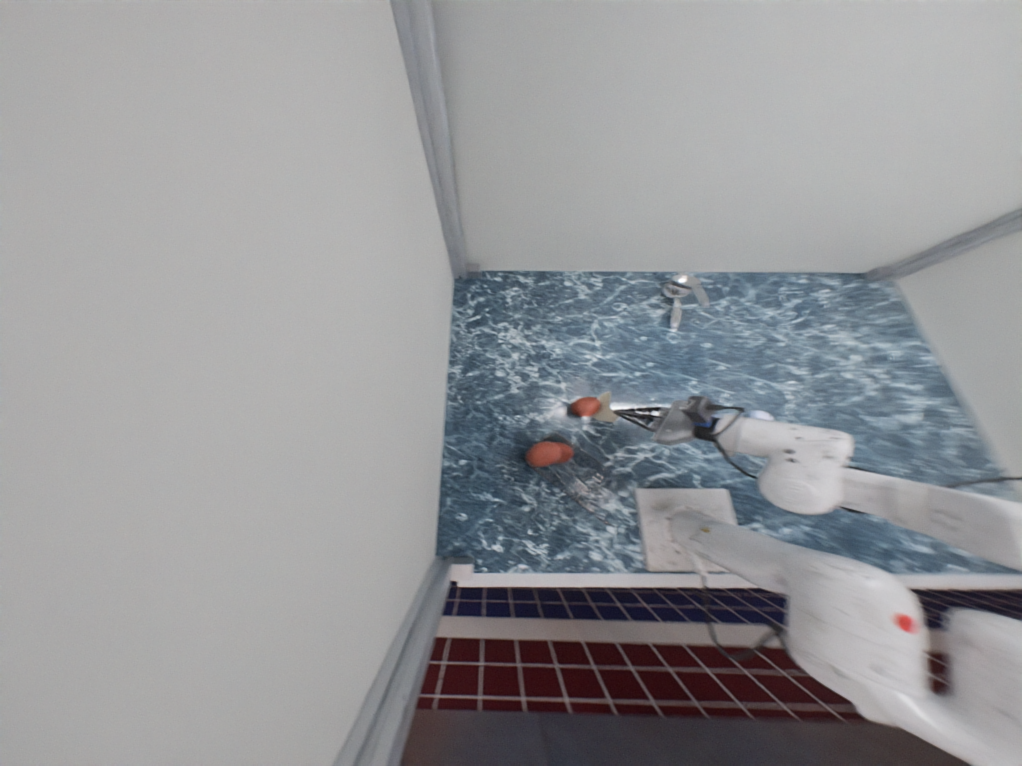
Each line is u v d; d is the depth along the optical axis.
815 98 0.408
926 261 0.728
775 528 0.595
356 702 0.239
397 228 0.330
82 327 0.077
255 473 0.134
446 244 0.670
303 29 0.164
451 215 0.584
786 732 0.569
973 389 0.678
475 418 0.672
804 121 0.437
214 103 0.112
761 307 0.783
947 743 0.236
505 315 0.770
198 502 0.108
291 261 0.156
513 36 0.347
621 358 0.728
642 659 0.765
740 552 0.419
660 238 0.690
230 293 0.120
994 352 0.650
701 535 0.495
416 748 0.522
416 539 0.429
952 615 0.280
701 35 0.345
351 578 0.228
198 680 0.108
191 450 0.105
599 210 0.607
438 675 0.696
